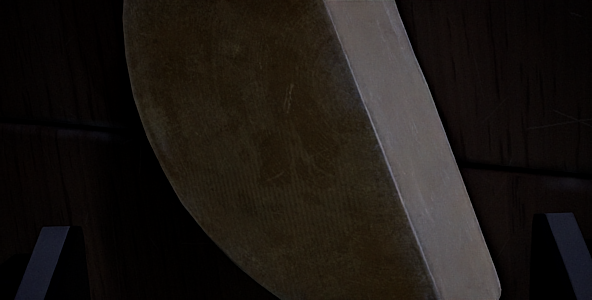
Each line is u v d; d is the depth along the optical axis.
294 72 0.329
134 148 0.402
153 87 0.355
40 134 0.419
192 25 0.341
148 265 0.417
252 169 0.347
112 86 0.398
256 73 0.335
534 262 0.249
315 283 0.351
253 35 0.332
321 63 0.324
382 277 0.339
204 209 0.361
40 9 0.400
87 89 0.403
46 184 0.425
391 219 0.331
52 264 0.233
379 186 0.329
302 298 0.355
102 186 0.414
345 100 0.325
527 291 0.356
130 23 0.352
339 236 0.341
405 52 0.341
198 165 0.356
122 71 0.394
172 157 0.360
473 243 0.349
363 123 0.325
